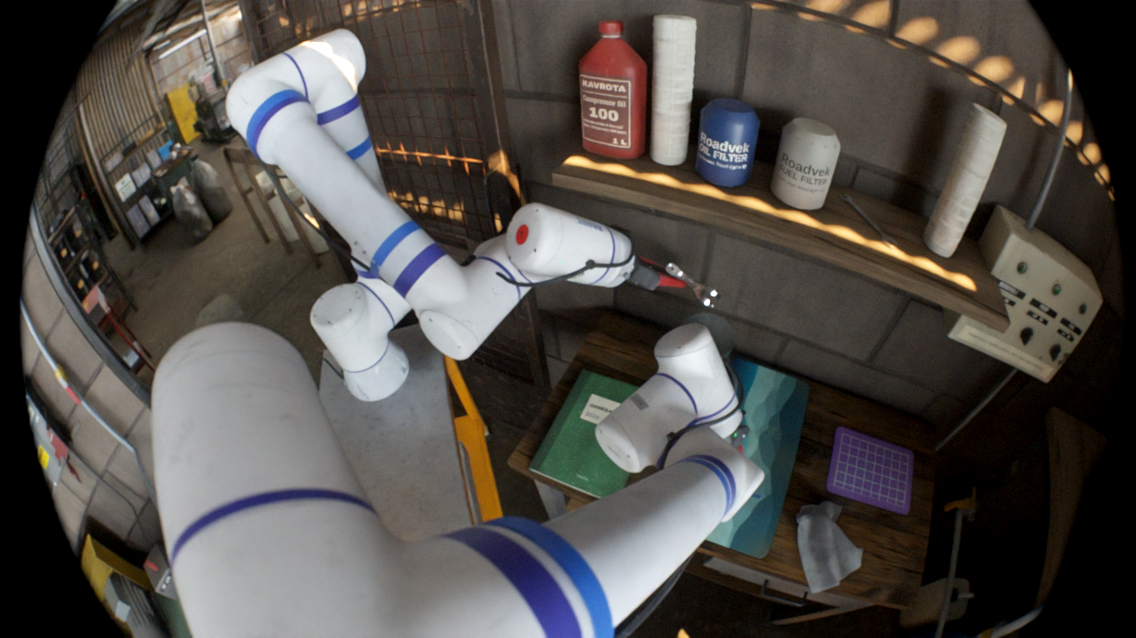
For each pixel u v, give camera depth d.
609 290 1.155
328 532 0.144
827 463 0.818
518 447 0.913
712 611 1.267
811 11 0.474
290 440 0.174
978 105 0.360
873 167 0.594
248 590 0.102
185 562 0.103
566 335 1.404
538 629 0.163
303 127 0.553
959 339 0.585
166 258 3.264
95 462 0.642
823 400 0.930
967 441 0.817
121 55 2.198
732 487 0.483
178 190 2.942
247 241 3.189
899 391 0.863
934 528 0.939
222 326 0.208
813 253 0.544
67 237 1.685
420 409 1.061
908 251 0.515
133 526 0.775
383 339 1.044
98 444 0.664
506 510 1.607
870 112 0.531
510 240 0.611
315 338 2.304
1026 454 0.600
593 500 0.822
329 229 1.404
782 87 0.588
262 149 0.541
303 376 0.237
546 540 0.222
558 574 0.199
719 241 0.876
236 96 0.501
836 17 0.458
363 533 0.161
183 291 2.792
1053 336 0.429
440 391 1.098
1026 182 0.404
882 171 0.589
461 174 1.112
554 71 0.771
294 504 0.145
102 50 1.729
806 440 0.865
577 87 0.777
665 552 0.303
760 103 0.629
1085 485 0.337
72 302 0.550
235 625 0.089
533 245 0.569
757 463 0.839
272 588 0.107
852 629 1.096
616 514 0.306
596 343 1.101
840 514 0.732
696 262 0.947
